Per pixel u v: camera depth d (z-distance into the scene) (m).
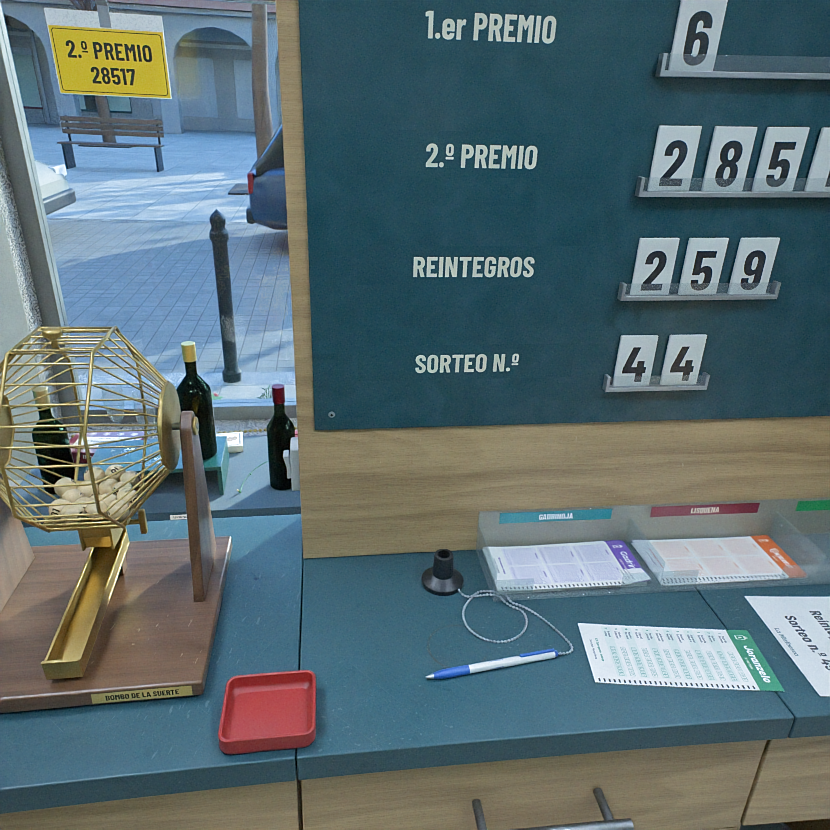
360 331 0.742
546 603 0.805
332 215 0.686
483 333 0.761
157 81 1.643
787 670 0.726
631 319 0.777
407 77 0.642
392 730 0.639
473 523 0.876
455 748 0.632
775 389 0.842
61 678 0.648
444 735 0.636
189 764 0.603
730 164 0.711
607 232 0.730
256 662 0.709
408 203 0.691
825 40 0.677
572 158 0.692
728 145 0.702
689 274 0.757
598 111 0.677
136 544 0.848
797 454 0.893
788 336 0.812
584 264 0.742
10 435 0.735
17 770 0.595
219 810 0.654
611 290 0.759
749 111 0.696
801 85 0.692
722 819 0.761
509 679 0.699
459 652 0.730
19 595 0.760
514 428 0.823
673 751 0.703
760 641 0.763
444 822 0.705
